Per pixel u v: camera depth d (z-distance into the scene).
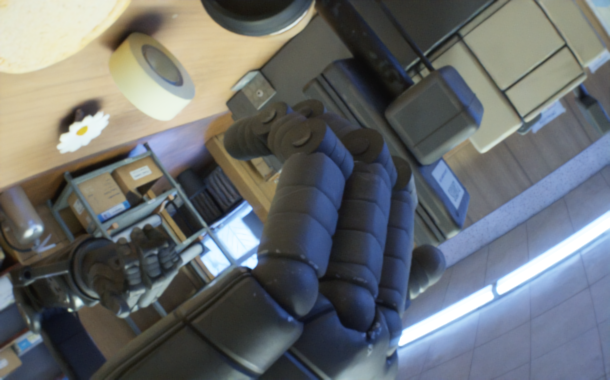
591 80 4.209
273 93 0.520
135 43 0.257
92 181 3.109
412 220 0.123
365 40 0.357
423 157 0.337
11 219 2.152
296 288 0.079
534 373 2.533
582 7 4.019
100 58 0.265
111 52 0.269
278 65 0.512
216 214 6.570
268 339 0.077
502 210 4.983
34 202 2.947
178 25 0.301
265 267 0.082
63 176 2.975
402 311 0.109
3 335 2.340
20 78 0.216
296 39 0.495
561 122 4.471
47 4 0.171
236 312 0.076
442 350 3.707
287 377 0.082
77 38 0.213
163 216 3.961
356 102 0.344
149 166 3.605
